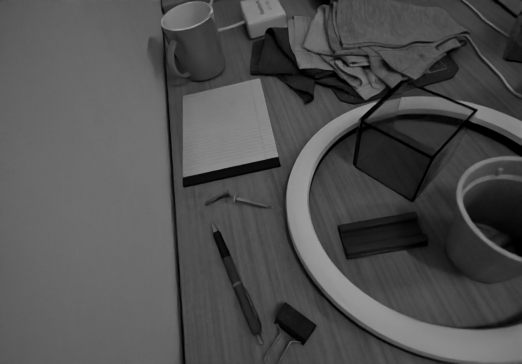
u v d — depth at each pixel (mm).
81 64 253
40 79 194
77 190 201
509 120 346
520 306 264
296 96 458
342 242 318
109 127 273
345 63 451
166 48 592
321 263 290
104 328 190
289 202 335
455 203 325
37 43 201
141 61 430
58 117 202
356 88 431
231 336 288
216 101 473
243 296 297
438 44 444
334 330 277
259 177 385
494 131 353
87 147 227
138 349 221
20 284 139
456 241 266
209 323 298
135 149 319
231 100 469
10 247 139
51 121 193
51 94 201
